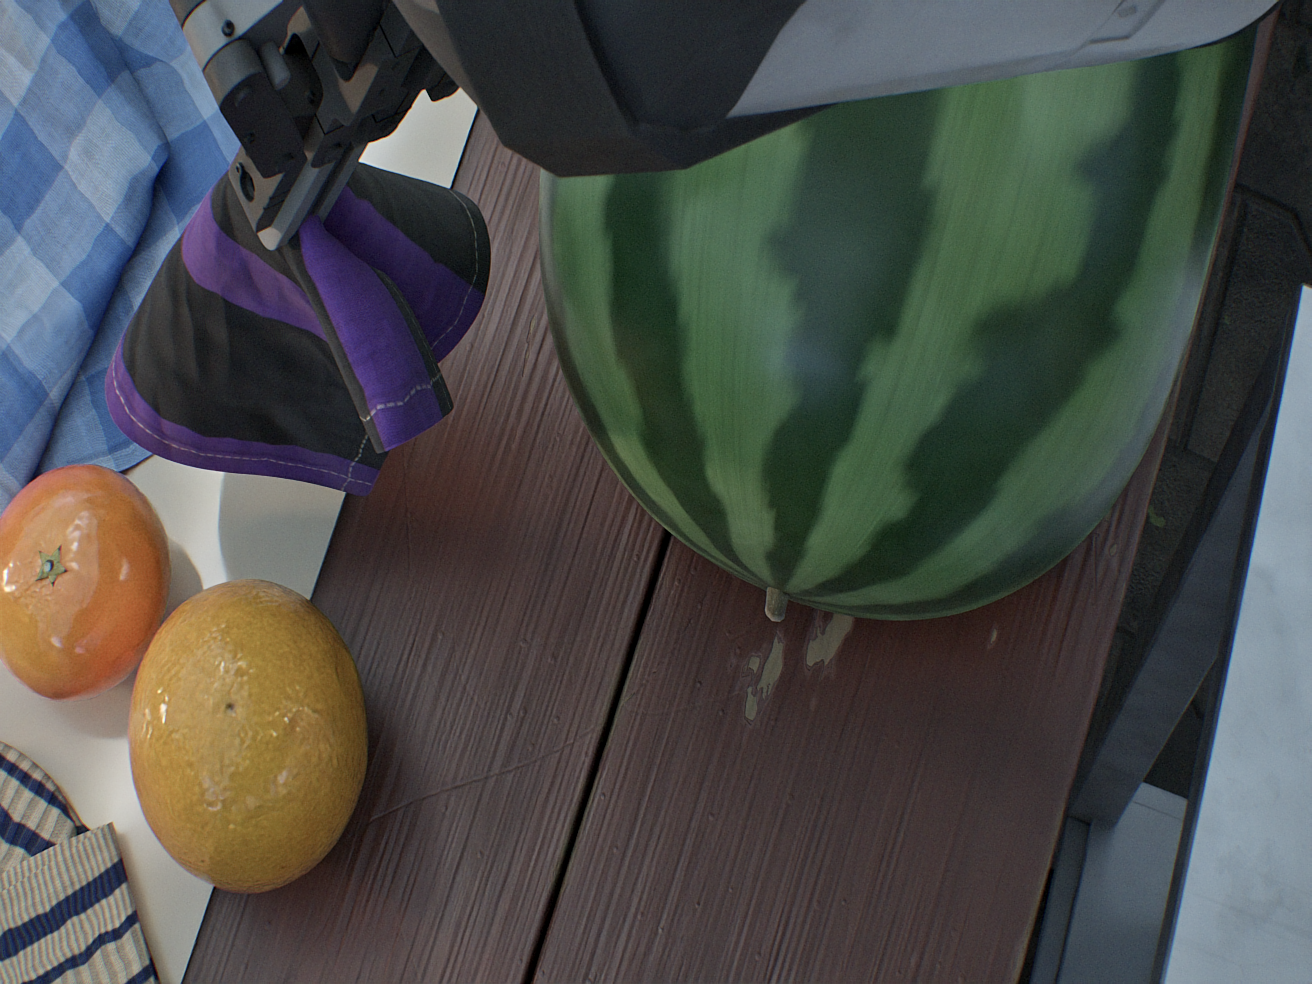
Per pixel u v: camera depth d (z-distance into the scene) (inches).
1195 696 66.35
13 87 32.42
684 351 25.63
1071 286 25.27
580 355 27.09
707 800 30.74
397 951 30.58
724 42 12.26
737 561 27.46
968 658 30.92
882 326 24.88
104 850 30.58
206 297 26.69
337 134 22.98
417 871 30.78
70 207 32.26
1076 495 26.58
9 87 32.44
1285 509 32.17
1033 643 30.91
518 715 31.13
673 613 31.29
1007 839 30.40
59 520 29.92
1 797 30.90
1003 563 26.83
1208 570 39.92
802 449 25.54
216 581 31.67
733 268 25.12
